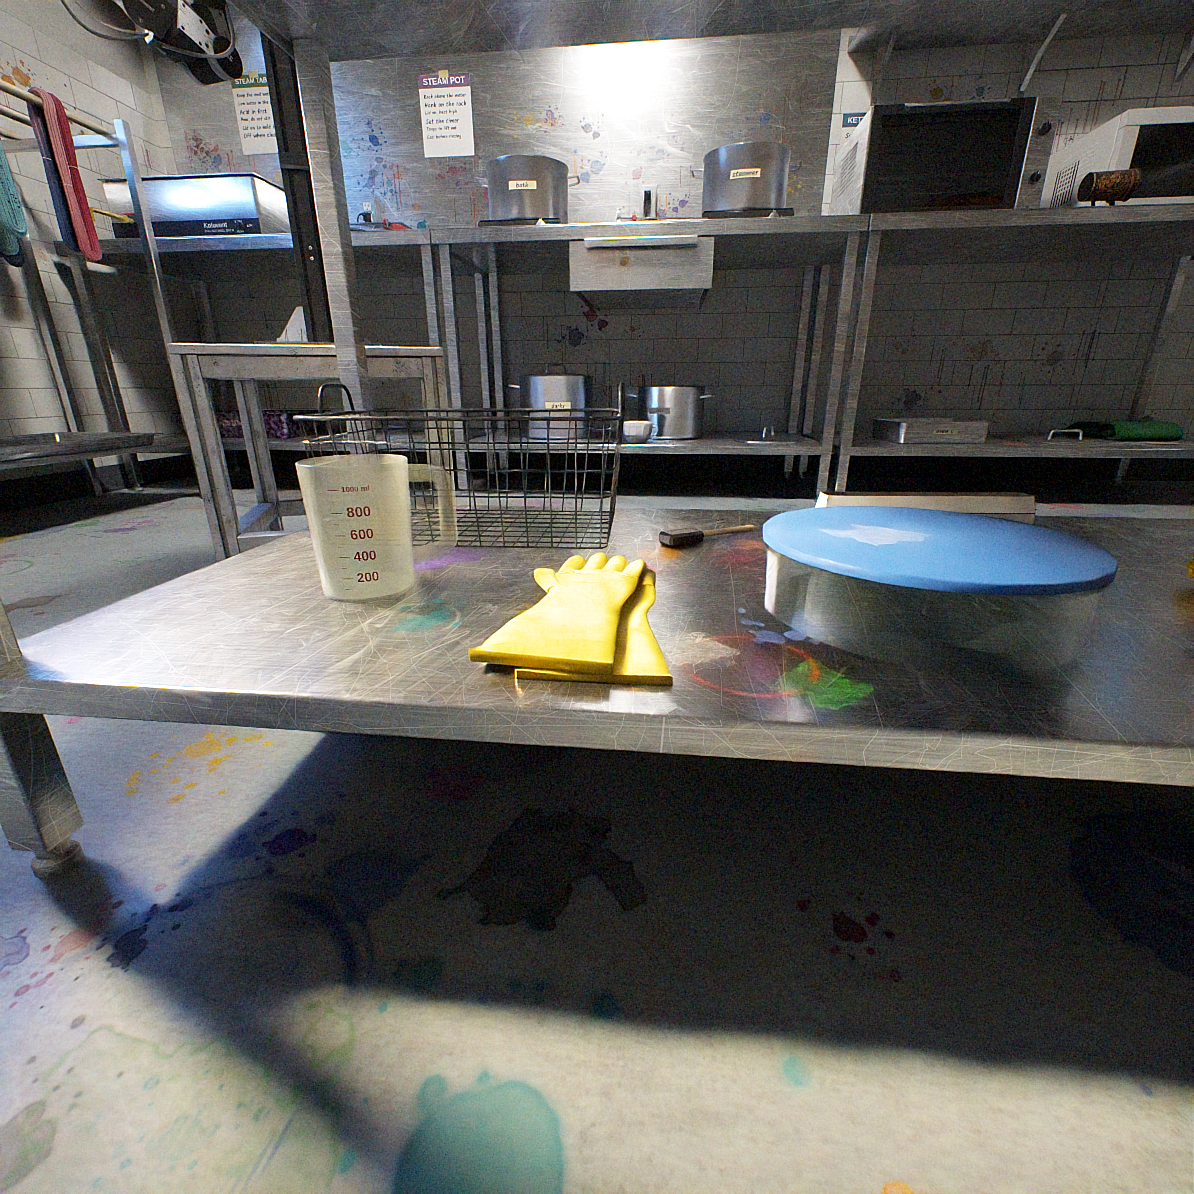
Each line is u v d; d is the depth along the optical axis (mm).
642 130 2351
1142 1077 359
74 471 2242
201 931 458
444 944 446
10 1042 381
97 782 631
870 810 586
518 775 640
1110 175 1753
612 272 1920
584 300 2255
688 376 2643
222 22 1025
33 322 2078
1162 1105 345
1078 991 410
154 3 912
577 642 452
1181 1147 326
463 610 562
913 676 432
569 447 2149
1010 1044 378
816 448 2055
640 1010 399
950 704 394
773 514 974
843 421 2023
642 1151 325
